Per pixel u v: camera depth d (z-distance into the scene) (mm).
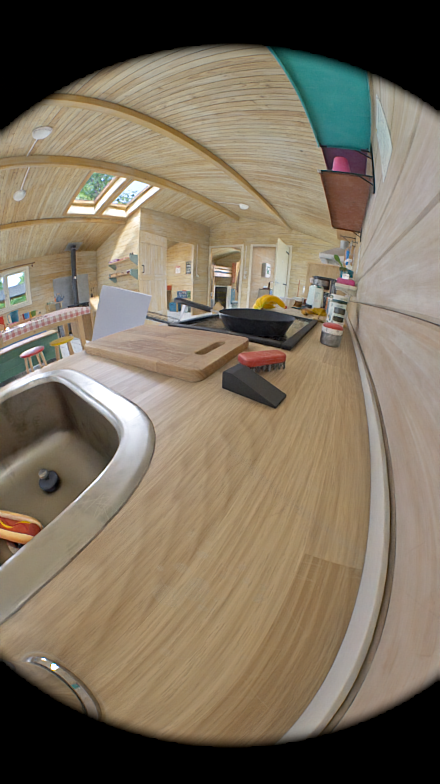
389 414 167
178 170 1628
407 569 50
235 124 582
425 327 114
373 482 137
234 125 594
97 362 340
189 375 279
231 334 493
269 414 228
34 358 1995
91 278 3996
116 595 66
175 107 359
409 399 129
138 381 280
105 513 108
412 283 141
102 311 1706
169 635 52
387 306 243
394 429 145
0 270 1780
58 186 1088
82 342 1979
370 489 138
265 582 84
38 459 271
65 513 98
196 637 53
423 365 113
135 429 186
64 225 2075
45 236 2023
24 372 2011
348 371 364
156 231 3265
